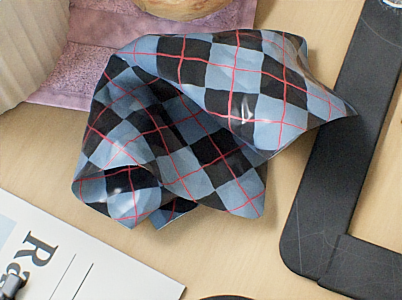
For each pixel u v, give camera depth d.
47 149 0.533
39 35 0.494
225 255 0.511
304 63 0.535
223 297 0.421
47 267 0.507
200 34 0.492
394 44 0.544
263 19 0.558
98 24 0.555
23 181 0.527
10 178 0.528
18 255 0.510
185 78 0.477
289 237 0.506
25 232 0.514
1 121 0.539
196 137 0.505
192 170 0.496
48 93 0.540
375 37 0.546
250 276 0.507
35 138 0.535
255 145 0.472
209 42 0.488
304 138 0.533
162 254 0.511
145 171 0.497
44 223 0.515
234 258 0.510
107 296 0.501
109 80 0.508
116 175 0.500
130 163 0.466
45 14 0.489
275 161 0.528
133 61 0.496
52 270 0.507
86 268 0.507
